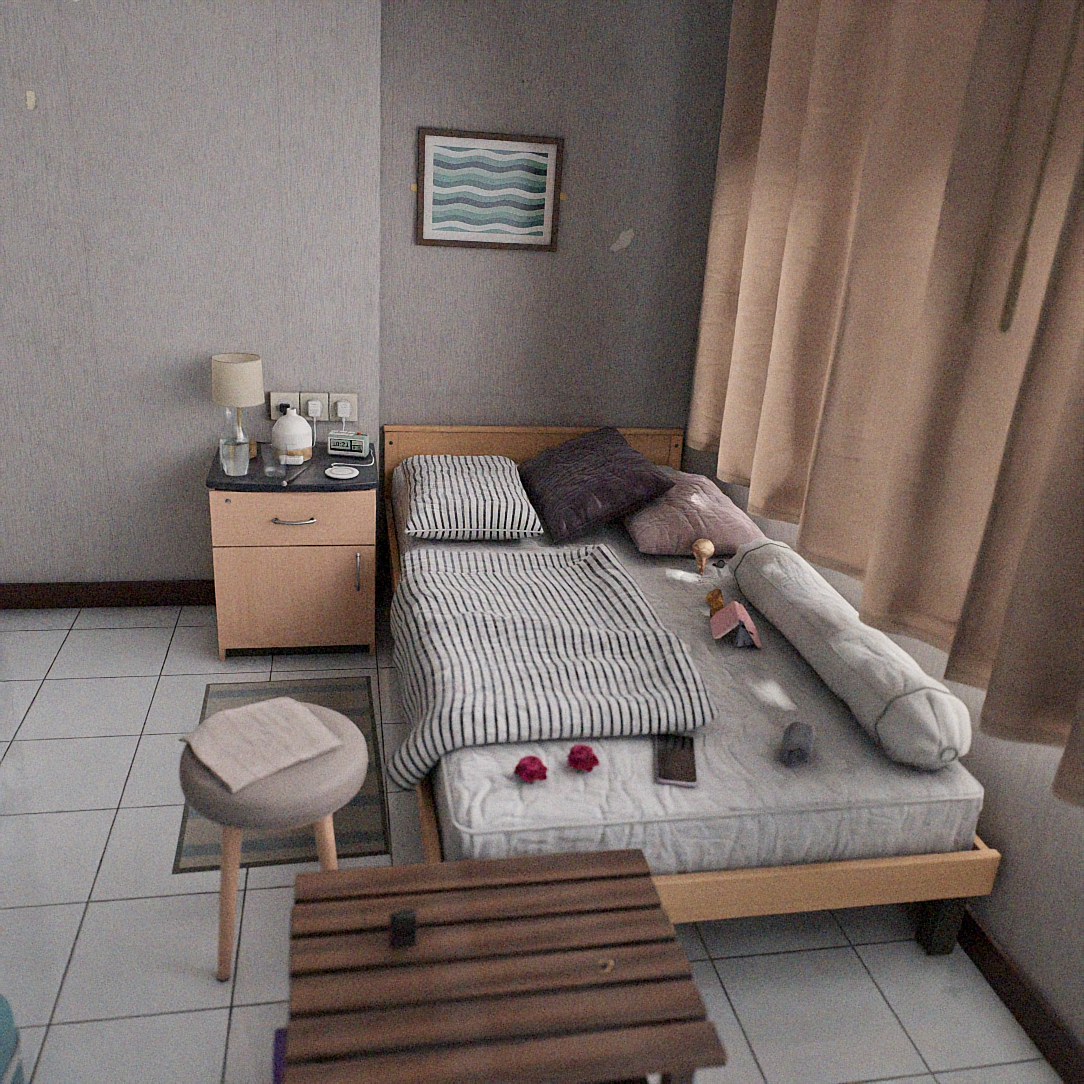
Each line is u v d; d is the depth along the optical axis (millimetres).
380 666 2939
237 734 1812
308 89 2733
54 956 1862
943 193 1919
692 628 2416
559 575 2545
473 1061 1269
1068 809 1754
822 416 2240
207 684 2779
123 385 2934
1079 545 1520
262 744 1788
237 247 2851
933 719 1860
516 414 3533
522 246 3301
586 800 1755
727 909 1819
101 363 2900
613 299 3443
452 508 2765
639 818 1748
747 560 2540
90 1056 1672
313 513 2772
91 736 2517
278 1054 1402
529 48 3094
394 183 3168
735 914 1827
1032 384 1624
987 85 1641
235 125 2732
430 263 3282
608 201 3314
